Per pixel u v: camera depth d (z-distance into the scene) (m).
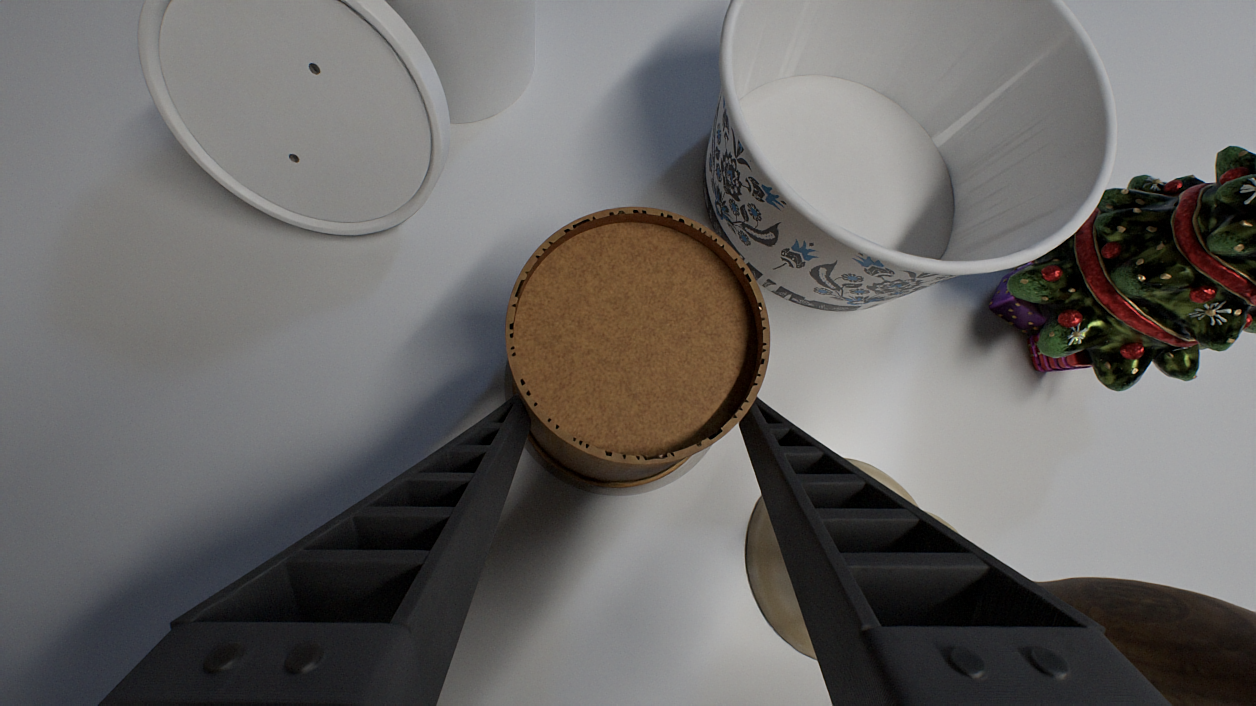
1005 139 0.236
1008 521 0.235
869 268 0.190
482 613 0.205
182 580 0.198
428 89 0.187
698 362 0.155
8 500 0.198
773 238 0.206
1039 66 0.217
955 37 0.236
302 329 0.224
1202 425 0.255
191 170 0.235
